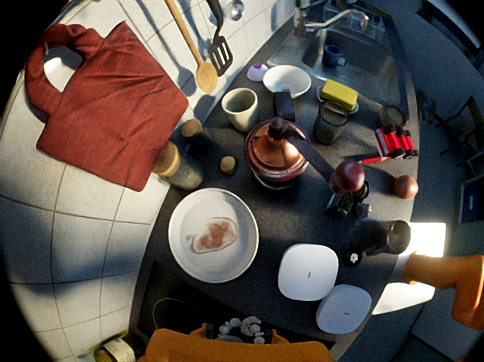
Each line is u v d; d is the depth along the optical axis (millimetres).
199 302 356
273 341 180
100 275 250
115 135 167
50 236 120
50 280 104
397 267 405
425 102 1148
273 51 493
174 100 238
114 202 268
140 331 349
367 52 526
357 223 363
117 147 175
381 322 989
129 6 89
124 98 164
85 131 119
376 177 379
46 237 111
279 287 321
